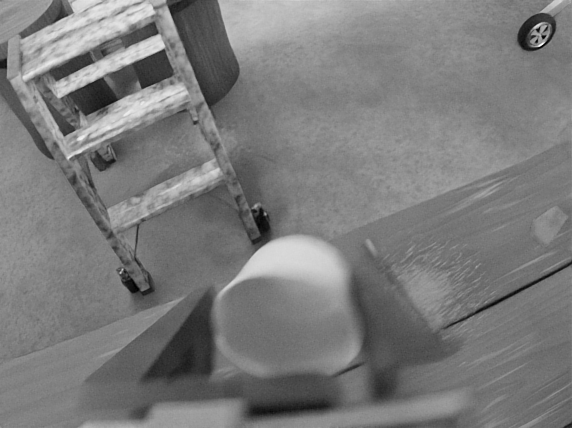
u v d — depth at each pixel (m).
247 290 0.230
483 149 1.595
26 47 1.049
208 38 1.705
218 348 0.479
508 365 0.423
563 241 0.485
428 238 0.514
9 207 1.779
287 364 0.217
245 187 1.650
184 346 0.158
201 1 1.583
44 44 1.037
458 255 0.496
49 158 1.898
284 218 1.556
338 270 0.204
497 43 1.900
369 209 1.528
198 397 0.108
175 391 0.110
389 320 0.137
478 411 0.404
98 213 1.218
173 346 0.147
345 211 1.537
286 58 2.013
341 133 1.725
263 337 0.226
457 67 1.843
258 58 2.041
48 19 1.459
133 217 1.281
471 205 0.529
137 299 1.465
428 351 0.112
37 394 0.472
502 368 0.423
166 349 0.140
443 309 0.467
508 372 0.419
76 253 1.599
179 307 0.182
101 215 1.225
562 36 1.884
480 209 0.524
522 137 1.600
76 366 0.486
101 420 0.449
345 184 1.596
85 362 0.488
